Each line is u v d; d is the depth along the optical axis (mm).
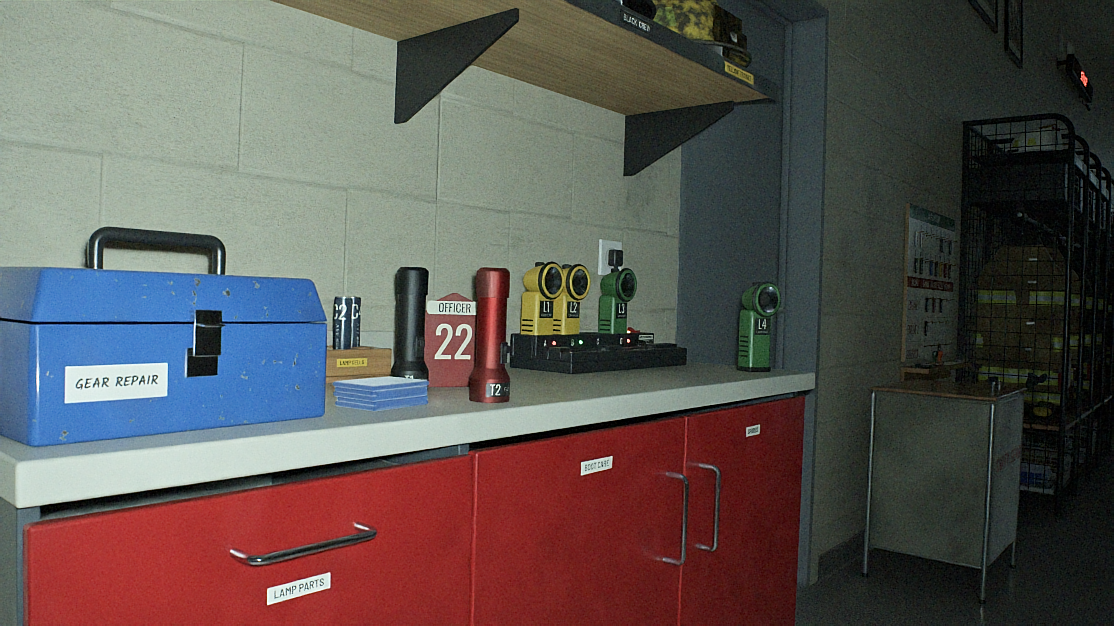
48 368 659
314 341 871
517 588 1051
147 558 688
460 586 974
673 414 1920
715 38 1602
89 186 1087
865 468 3409
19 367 665
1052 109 6699
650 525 1284
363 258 1439
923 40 3884
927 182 3968
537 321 1576
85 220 1085
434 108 1553
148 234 801
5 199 1009
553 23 1355
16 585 628
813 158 2990
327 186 1379
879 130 3424
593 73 1650
